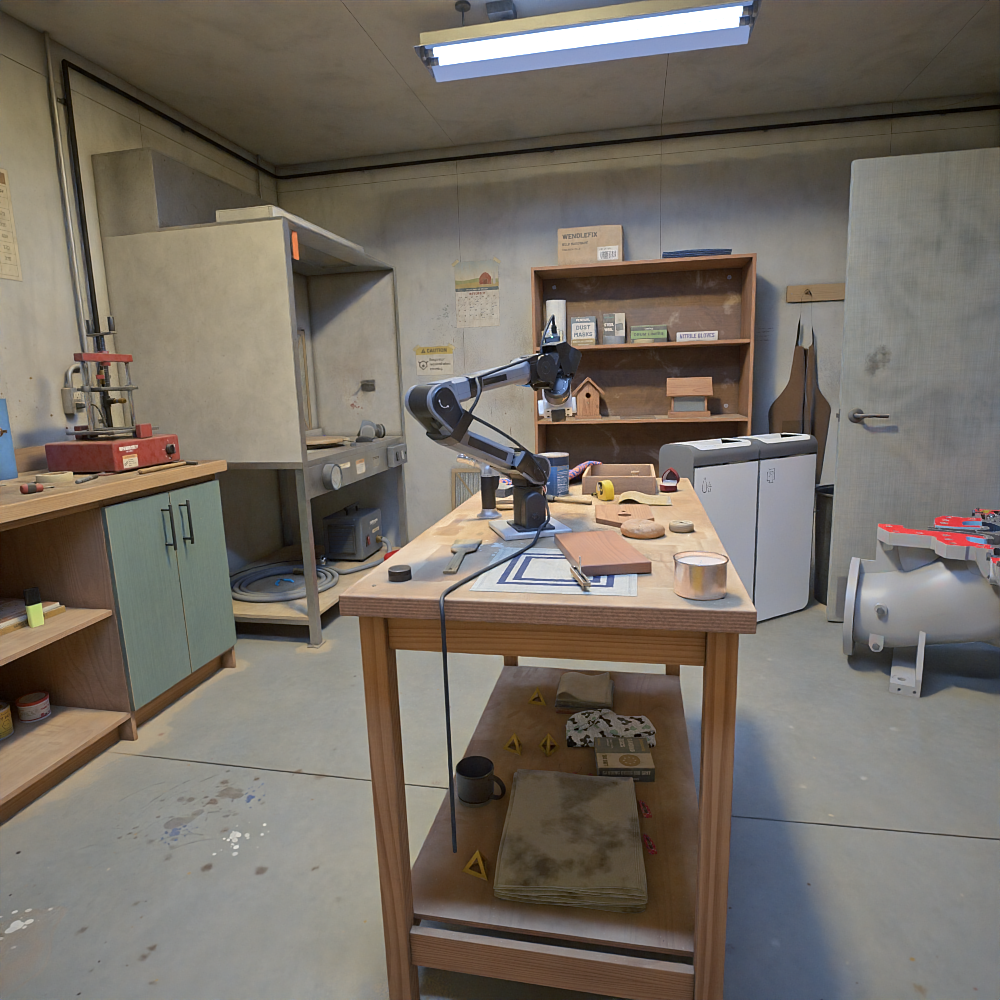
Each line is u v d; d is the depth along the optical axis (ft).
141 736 7.309
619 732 5.575
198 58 8.984
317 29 8.375
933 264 8.785
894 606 7.861
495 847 4.388
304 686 8.439
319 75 9.643
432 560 3.878
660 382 12.823
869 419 9.326
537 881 3.880
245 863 5.295
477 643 3.334
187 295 9.038
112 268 9.199
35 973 4.296
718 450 9.124
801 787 6.040
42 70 8.176
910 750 6.553
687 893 3.934
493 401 13.586
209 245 8.837
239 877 5.142
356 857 5.334
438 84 10.088
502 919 3.790
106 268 9.219
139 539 7.206
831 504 10.336
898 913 4.575
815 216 11.754
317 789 6.261
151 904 4.882
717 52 9.315
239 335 8.988
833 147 11.494
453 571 3.579
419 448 14.104
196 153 11.154
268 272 8.736
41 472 7.864
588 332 12.438
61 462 7.505
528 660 9.017
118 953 4.449
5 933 4.627
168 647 7.665
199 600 8.219
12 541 7.049
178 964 4.355
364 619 3.393
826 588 10.641
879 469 9.414
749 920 4.576
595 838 4.190
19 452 7.892
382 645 3.400
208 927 4.660
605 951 4.371
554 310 12.496
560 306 12.490
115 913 4.801
